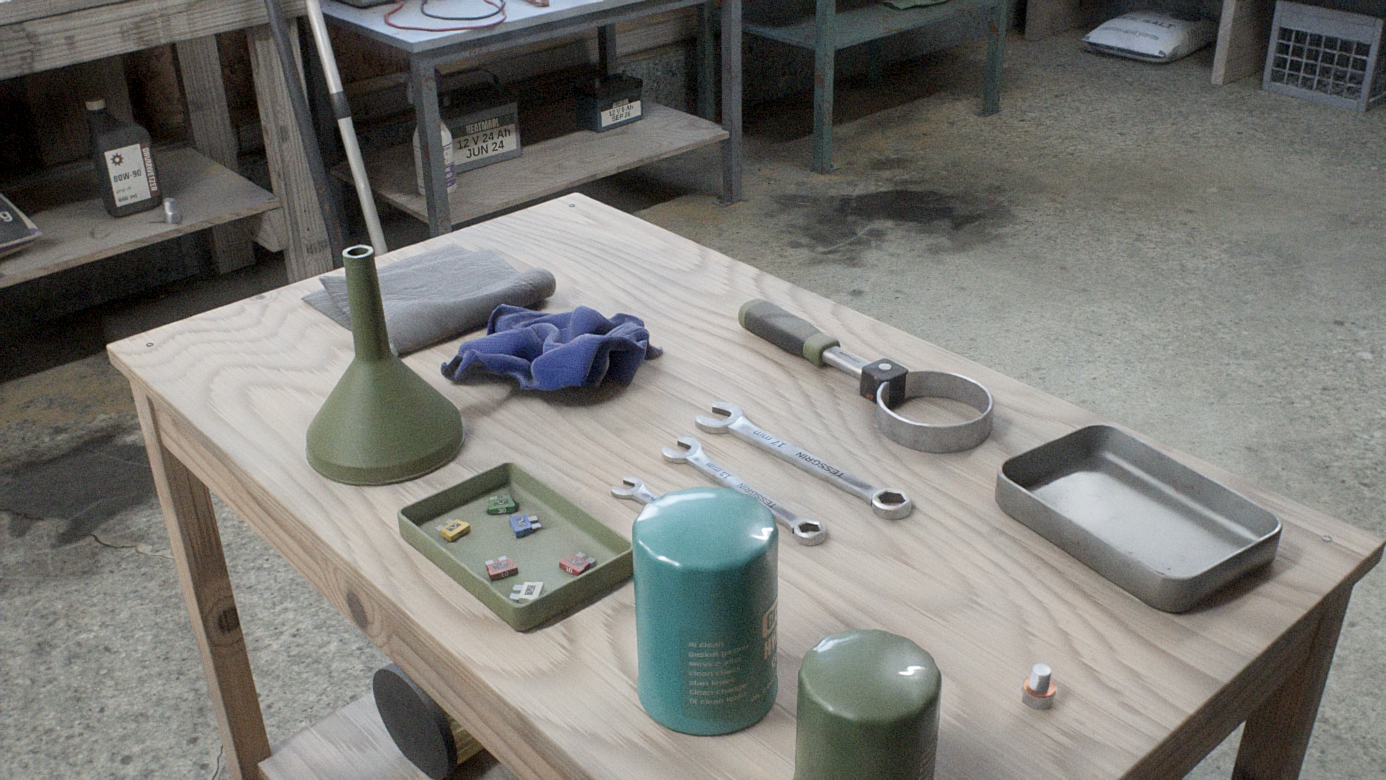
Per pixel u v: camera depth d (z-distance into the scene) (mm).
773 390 1131
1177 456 1030
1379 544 926
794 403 1112
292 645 1974
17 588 2102
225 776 1747
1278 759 1006
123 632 2005
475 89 3165
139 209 2650
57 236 2565
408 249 1404
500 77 3546
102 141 2556
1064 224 3286
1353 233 3212
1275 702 991
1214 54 4556
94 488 2349
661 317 1254
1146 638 847
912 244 3196
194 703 1868
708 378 1151
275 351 1210
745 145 3822
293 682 1904
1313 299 2904
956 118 3998
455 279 1315
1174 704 794
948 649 843
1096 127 3910
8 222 2439
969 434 1038
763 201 3450
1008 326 2818
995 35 3914
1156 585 859
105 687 1899
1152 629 854
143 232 2571
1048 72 4393
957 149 3763
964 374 1148
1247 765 1030
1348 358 2670
